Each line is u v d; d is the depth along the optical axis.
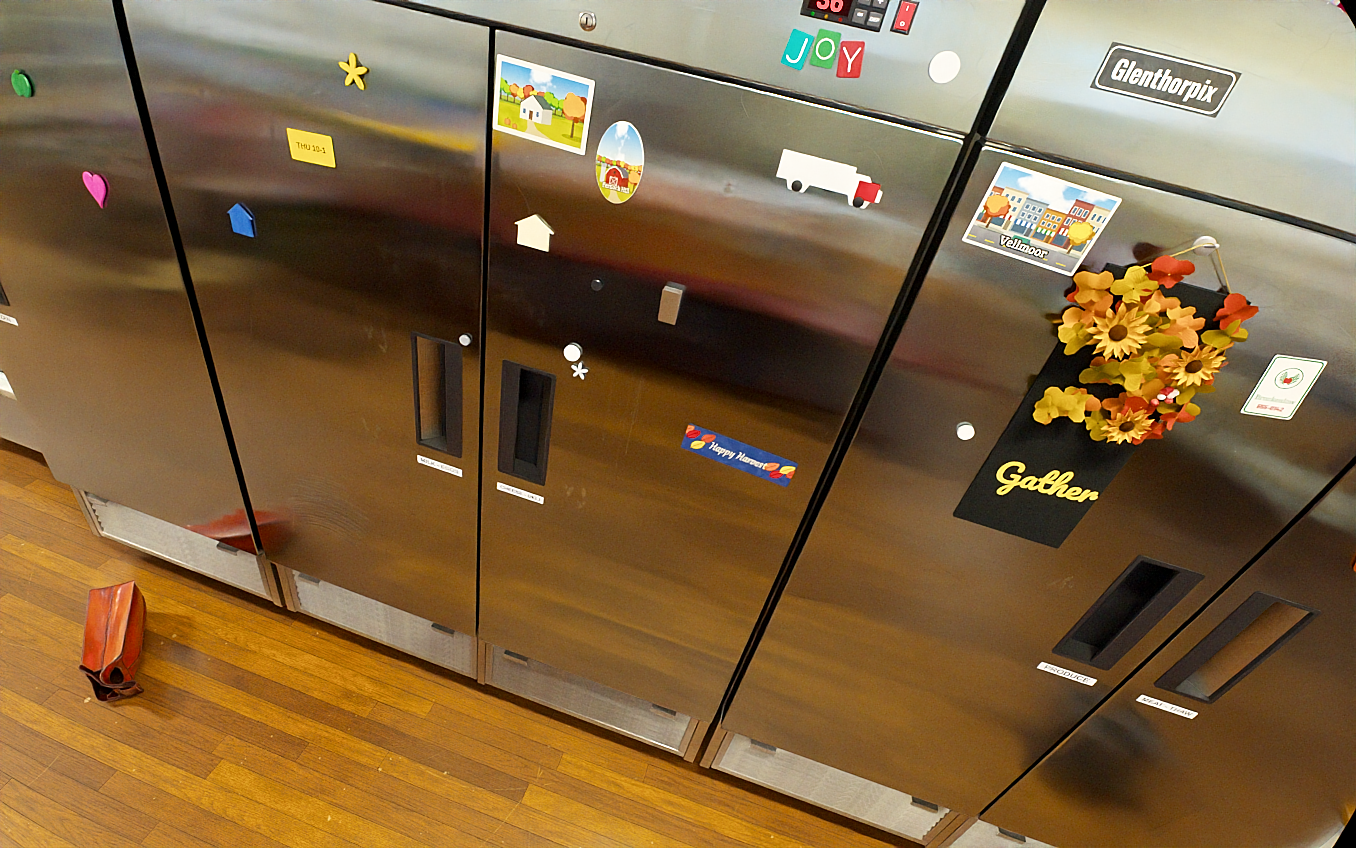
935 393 0.988
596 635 1.548
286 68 0.990
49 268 1.383
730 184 0.905
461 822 1.670
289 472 1.535
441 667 2.025
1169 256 0.777
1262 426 0.882
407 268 1.129
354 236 1.123
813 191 0.880
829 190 0.872
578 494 1.311
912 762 1.486
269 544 1.731
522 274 1.073
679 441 1.170
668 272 1.002
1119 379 0.882
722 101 0.851
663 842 1.721
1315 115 0.690
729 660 1.464
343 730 1.807
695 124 0.875
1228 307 0.801
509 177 0.988
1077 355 0.895
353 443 1.416
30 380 1.629
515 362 1.174
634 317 1.060
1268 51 0.674
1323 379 0.829
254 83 1.018
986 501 1.059
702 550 1.301
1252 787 1.245
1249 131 0.716
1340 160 0.704
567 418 1.212
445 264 1.103
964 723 1.367
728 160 0.889
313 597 1.876
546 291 1.078
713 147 0.885
